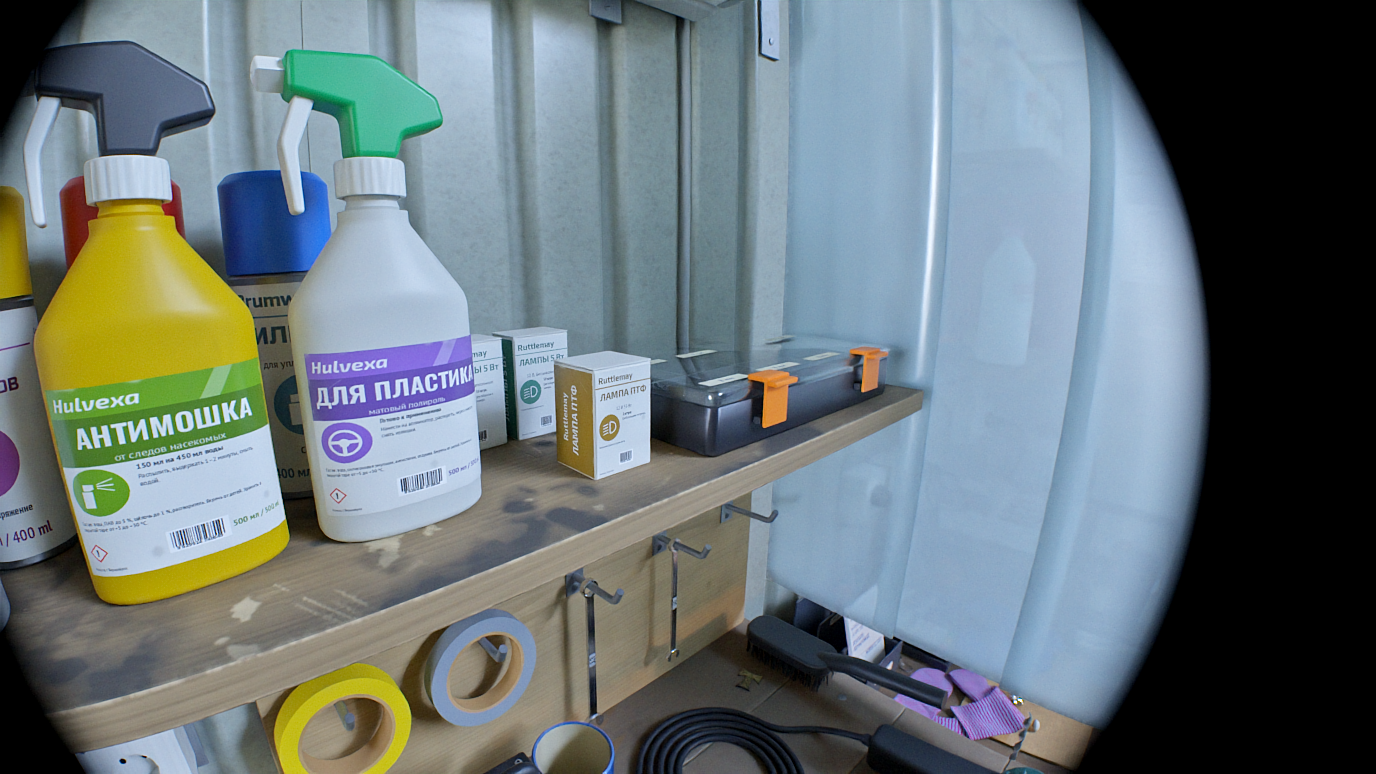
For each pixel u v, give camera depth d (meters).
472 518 0.308
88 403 0.199
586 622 0.584
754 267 0.734
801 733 0.620
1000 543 1.066
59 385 0.194
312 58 0.237
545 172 0.515
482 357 0.405
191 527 0.230
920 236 1.057
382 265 0.263
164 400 0.216
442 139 0.450
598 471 0.355
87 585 0.234
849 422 0.460
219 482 0.237
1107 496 1.383
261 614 0.221
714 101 0.637
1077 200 0.943
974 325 1.070
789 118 0.750
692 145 0.633
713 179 0.657
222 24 0.345
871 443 1.084
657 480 0.353
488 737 0.564
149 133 0.208
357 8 0.388
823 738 0.610
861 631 0.843
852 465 1.012
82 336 0.194
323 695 0.405
